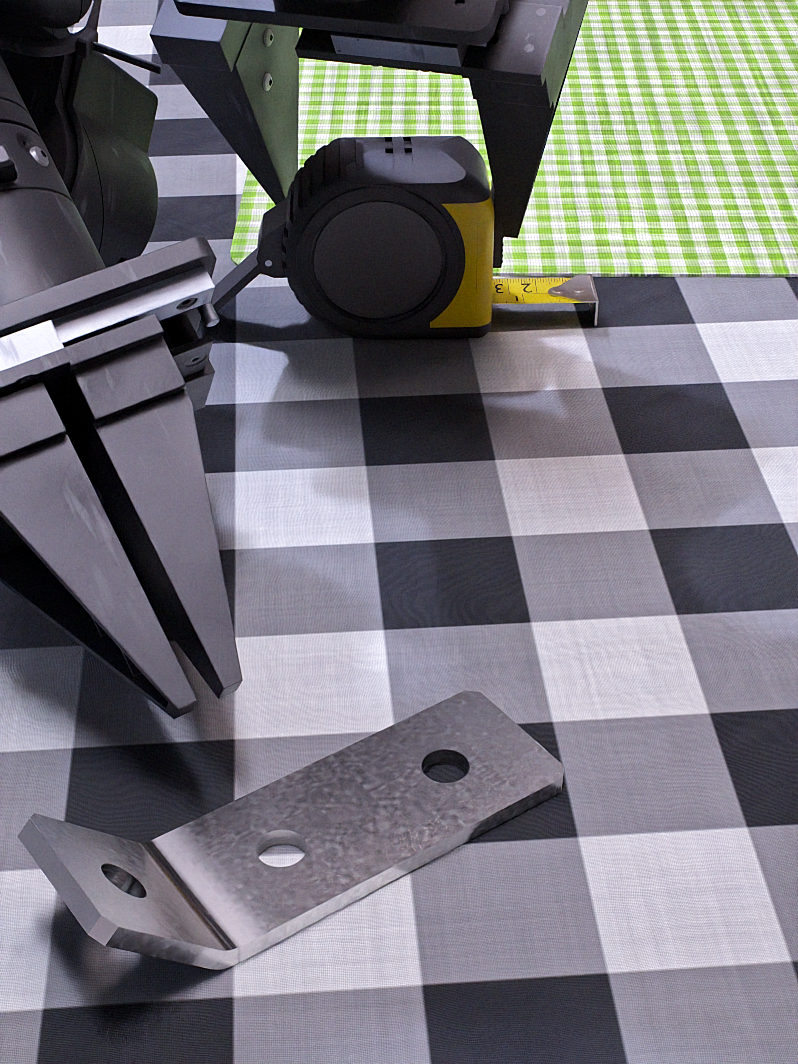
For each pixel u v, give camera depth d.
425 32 0.501
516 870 0.405
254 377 0.590
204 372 0.479
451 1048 0.364
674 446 0.554
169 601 0.426
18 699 0.455
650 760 0.435
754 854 0.409
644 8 0.888
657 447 0.553
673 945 0.387
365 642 0.474
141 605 0.412
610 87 0.800
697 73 0.814
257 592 0.492
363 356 0.601
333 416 0.569
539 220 0.686
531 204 0.698
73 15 0.481
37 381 0.423
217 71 0.559
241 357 0.601
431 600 0.489
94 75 0.516
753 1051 0.363
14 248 0.434
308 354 0.603
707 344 0.607
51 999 0.375
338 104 0.784
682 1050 0.364
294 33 0.594
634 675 0.462
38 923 0.393
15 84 0.508
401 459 0.548
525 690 0.457
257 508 0.526
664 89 0.797
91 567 0.412
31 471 0.417
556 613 0.484
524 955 0.385
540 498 0.530
